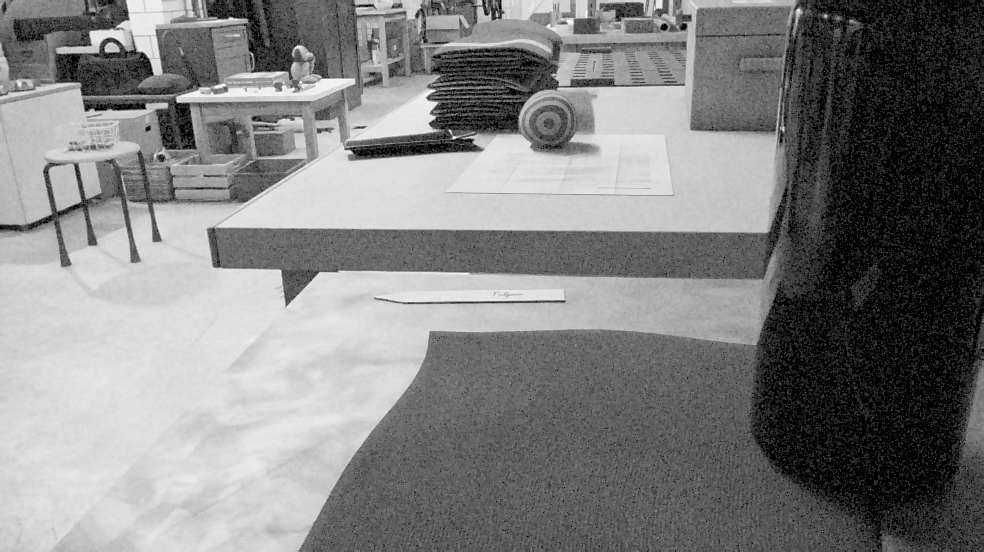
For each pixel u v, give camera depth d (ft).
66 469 6.127
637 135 3.234
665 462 1.051
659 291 1.630
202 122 14.823
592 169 2.682
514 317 1.527
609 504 0.971
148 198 11.438
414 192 2.471
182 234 11.985
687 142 3.080
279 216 2.258
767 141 3.050
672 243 2.023
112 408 7.009
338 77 22.318
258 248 2.183
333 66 21.889
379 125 3.680
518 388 1.255
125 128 16.012
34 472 6.102
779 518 0.936
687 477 1.018
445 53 3.356
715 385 1.244
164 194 13.837
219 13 21.621
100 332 8.597
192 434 1.159
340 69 22.476
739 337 1.412
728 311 1.522
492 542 0.912
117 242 11.701
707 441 1.096
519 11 43.656
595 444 1.097
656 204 2.254
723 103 3.254
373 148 3.007
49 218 13.088
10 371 7.767
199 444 1.133
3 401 7.193
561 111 2.923
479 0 45.418
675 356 1.344
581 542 0.907
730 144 3.018
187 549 0.920
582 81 4.734
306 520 0.964
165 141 17.811
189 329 8.599
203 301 9.364
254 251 2.187
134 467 1.083
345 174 2.739
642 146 3.021
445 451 1.092
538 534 0.923
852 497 0.969
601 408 1.189
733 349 1.362
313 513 0.976
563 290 1.639
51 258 11.083
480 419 1.170
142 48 18.294
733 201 2.259
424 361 1.355
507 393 1.241
